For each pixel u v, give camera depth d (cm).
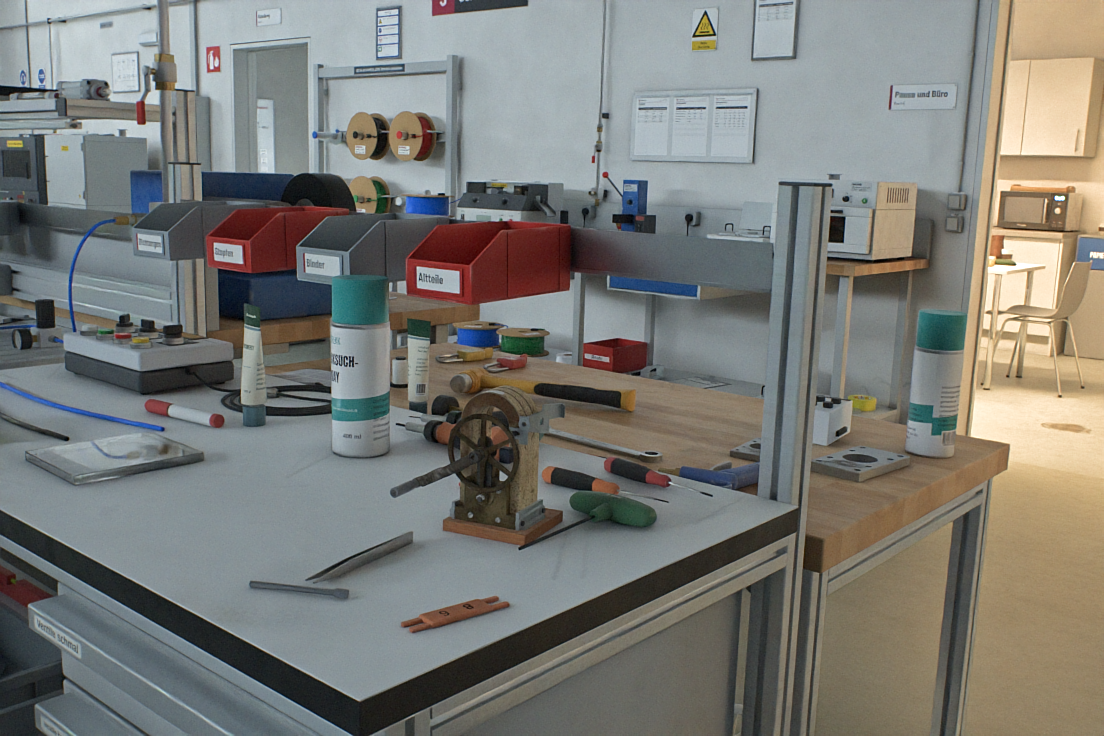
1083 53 801.0
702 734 109.7
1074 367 745.2
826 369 512.2
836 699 255.9
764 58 512.4
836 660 276.9
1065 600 321.8
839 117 492.5
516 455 92.1
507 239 114.1
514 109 622.3
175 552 89.0
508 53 620.1
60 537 91.6
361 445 119.2
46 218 231.8
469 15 636.7
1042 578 339.5
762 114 518.1
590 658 85.0
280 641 73.0
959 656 159.0
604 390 171.2
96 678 98.0
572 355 524.9
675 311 565.3
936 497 136.6
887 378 492.5
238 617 76.6
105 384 154.5
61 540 90.9
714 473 128.7
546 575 86.6
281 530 95.2
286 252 140.5
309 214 142.5
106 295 216.9
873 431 162.2
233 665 74.6
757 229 503.1
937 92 461.5
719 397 183.8
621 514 98.8
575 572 87.4
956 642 159.1
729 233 498.1
